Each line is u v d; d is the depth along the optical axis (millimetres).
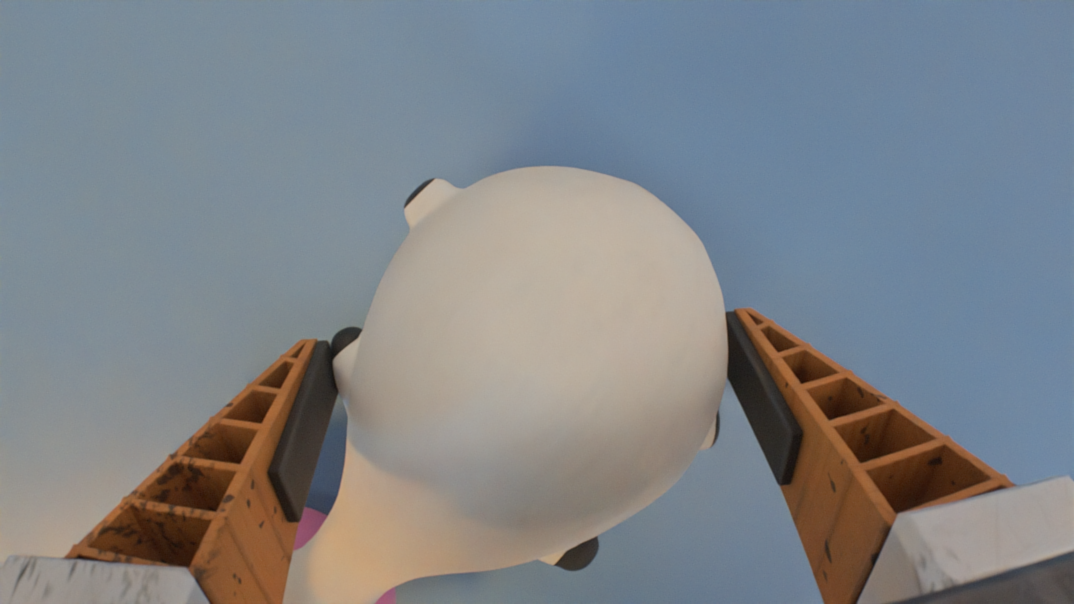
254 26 131
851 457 72
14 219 129
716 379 94
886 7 142
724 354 97
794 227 145
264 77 132
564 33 137
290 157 134
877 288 148
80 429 135
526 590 148
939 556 53
